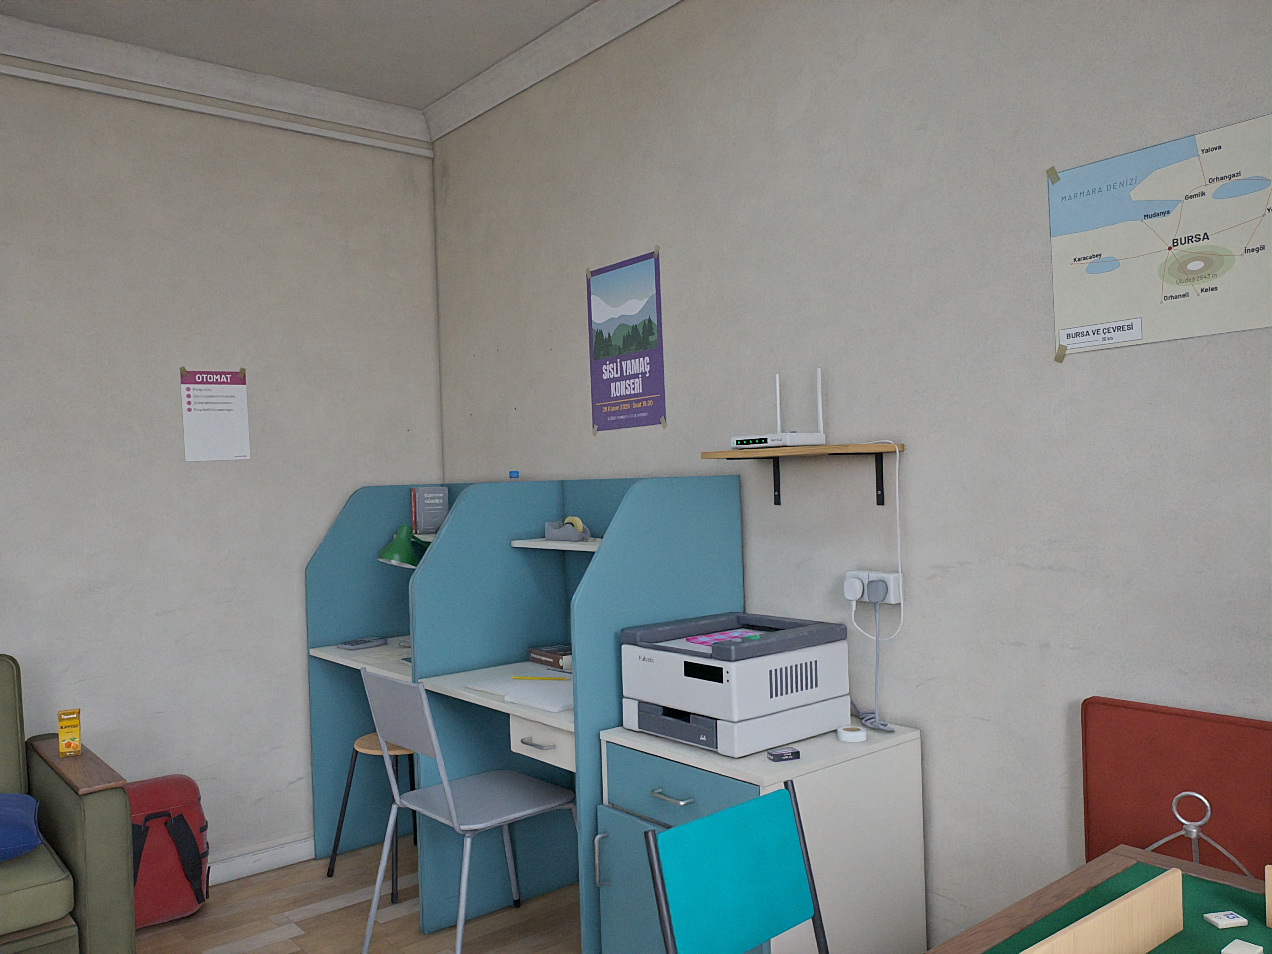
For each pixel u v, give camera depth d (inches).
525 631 124.81
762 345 103.28
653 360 116.29
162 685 128.97
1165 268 72.86
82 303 123.79
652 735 90.26
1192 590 72.14
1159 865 54.64
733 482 104.85
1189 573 72.26
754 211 103.59
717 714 82.93
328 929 117.89
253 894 128.73
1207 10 70.27
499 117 139.75
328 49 128.06
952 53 85.61
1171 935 46.52
